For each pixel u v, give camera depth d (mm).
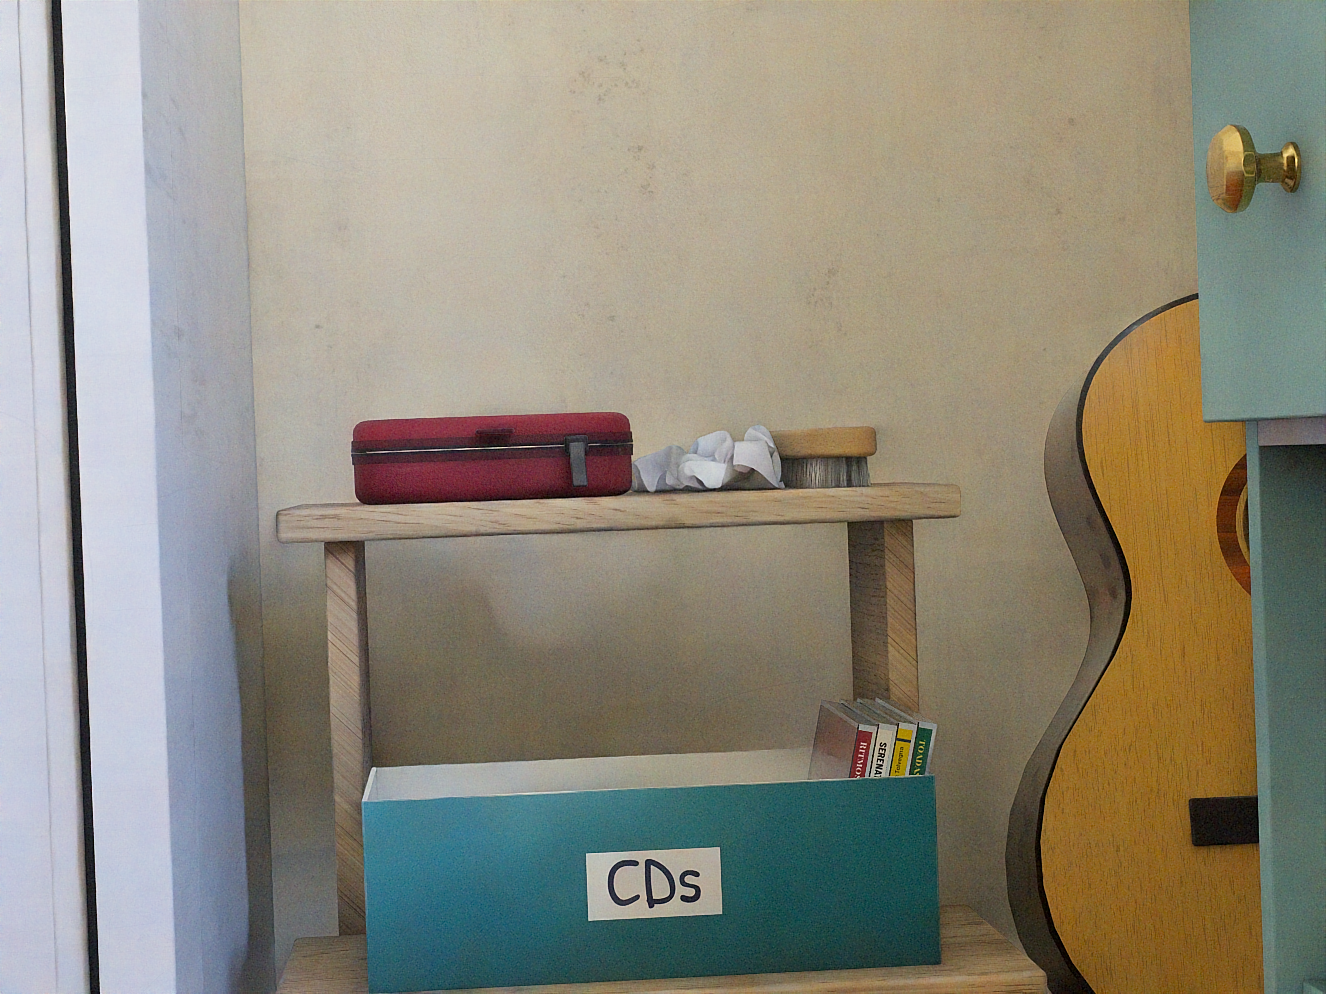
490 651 1843
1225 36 1100
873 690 1615
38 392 1242
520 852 1357
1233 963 1528
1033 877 1545
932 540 1867
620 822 1361
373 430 1527
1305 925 1146
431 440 1526
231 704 1569
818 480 1554
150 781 1233
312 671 1833
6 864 1245
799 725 1861
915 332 1864
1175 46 1877
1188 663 1563
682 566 1853
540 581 1845
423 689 1840
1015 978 1348
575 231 1844
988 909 1873
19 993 1246
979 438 1869
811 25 1856
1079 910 1529
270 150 1827
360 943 1497
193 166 1461
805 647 1860
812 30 1856
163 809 1234
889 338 1863
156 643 1233
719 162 1852
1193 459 1588
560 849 1359
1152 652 1563
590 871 1360
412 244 1836
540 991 1343
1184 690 1559
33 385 1242
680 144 1850
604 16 1844
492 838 1356
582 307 1845
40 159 1241
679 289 1851
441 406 1838
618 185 1846
